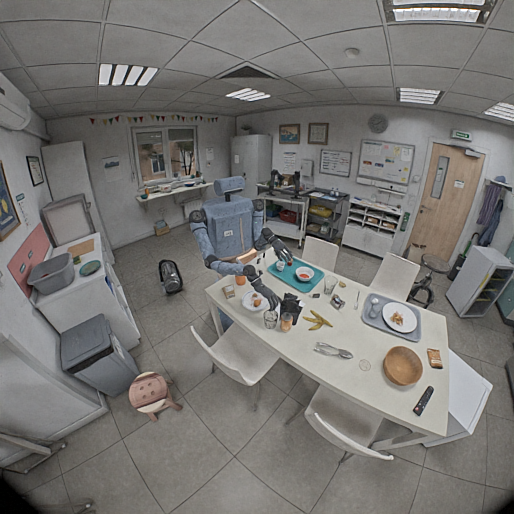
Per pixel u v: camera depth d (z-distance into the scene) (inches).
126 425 24.66
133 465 15.69
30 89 23.11
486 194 56.49
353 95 80.59
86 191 71.60
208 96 91.60
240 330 46.62
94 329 31.54
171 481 15.17
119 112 86.31
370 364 26.13
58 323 27.48
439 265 52.64
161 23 24.21
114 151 92.92
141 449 20.25
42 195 45.31
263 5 23.17
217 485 16.62
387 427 26.88
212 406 36.22
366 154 102.72
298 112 123.19
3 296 12.84
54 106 43.09
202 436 27.78
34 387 11.85
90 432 18.30
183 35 31.08
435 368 21.45
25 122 23.89
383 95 69.86
